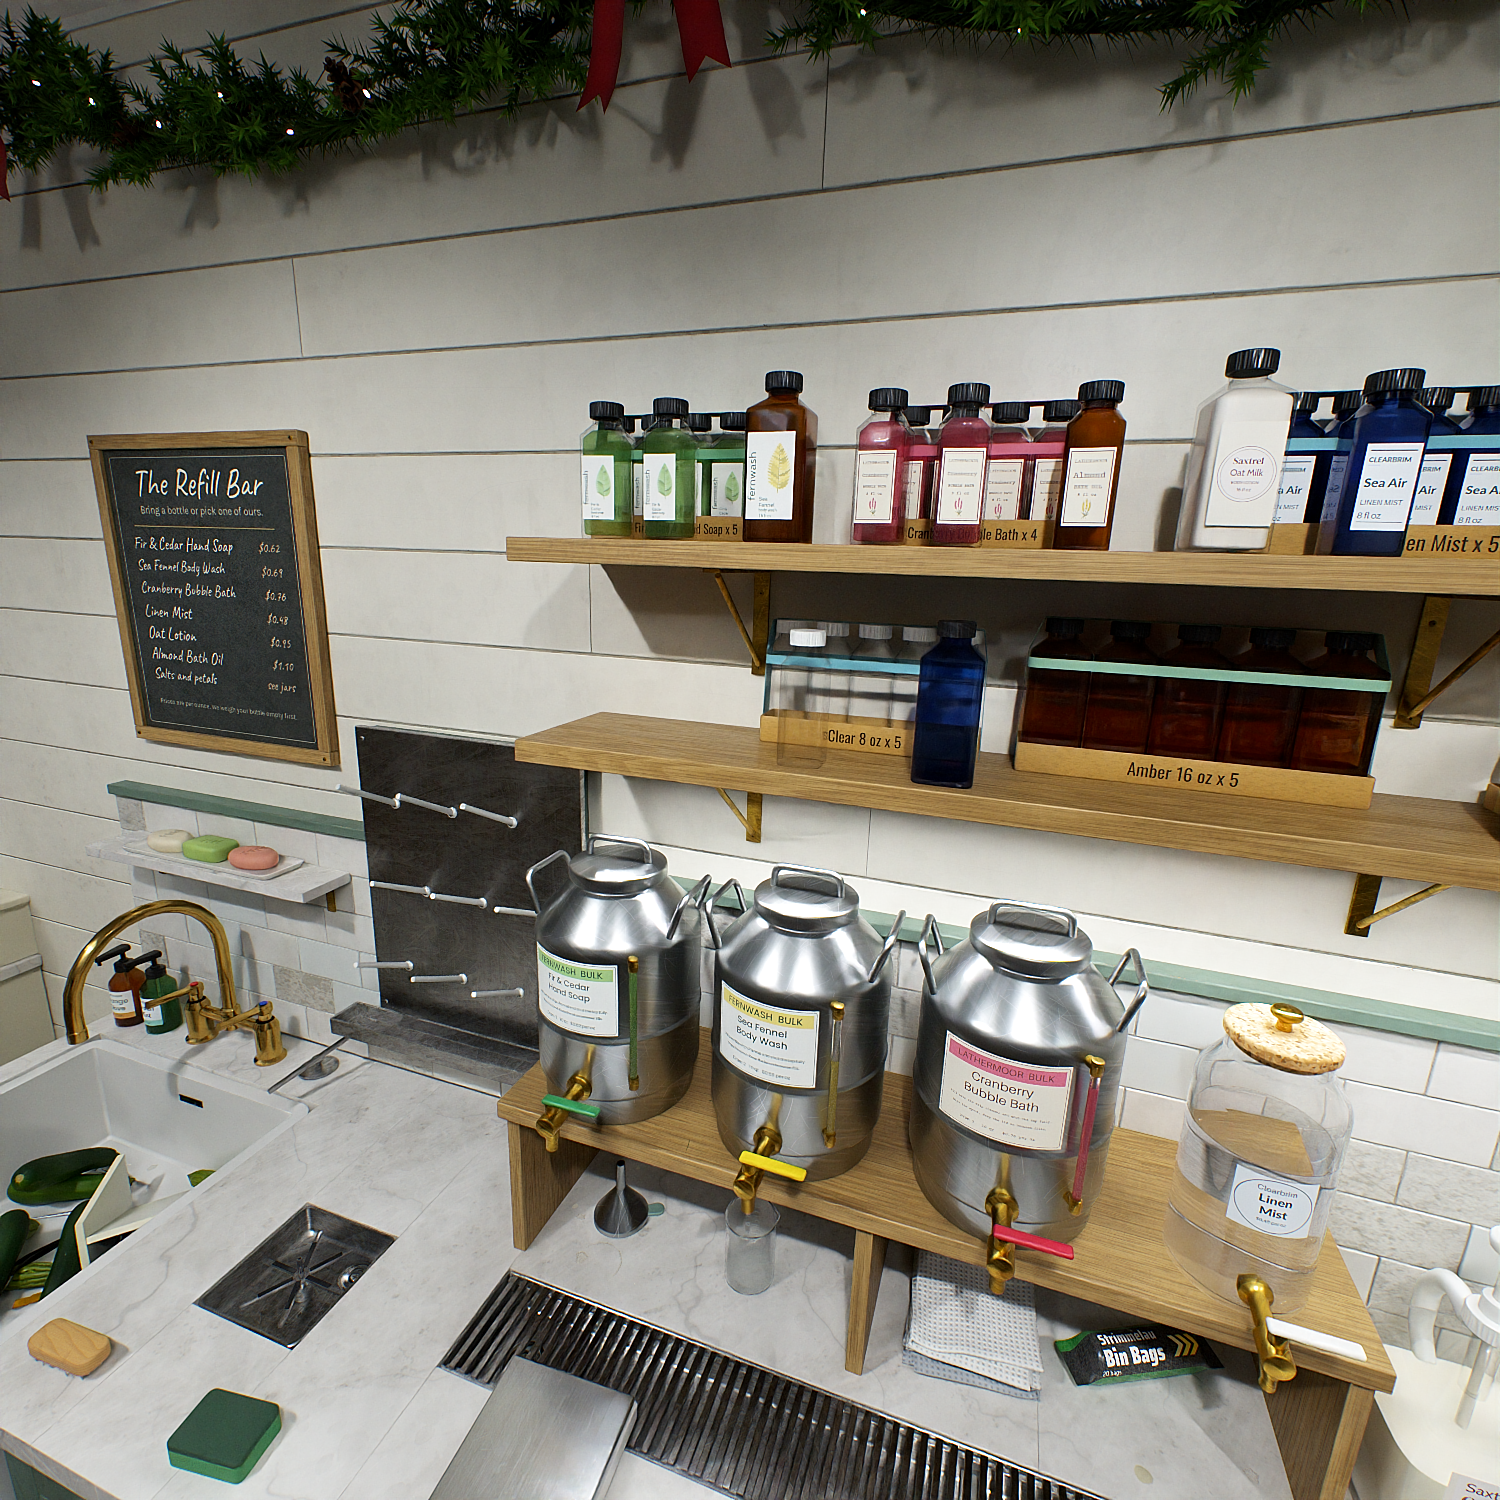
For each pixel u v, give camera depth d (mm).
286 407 1224
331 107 966
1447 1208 891
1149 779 838
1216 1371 938
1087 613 903
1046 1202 785
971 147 842
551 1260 1055
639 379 1022
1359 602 815
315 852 1385
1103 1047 757
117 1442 827
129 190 1233
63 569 1482
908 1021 1066
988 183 844
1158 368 829
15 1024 1770
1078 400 724
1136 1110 987
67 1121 1448
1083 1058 748
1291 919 902
